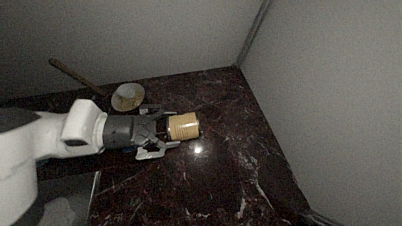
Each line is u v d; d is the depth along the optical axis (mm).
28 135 118
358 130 231
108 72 588
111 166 451
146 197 398
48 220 317
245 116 538
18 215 105
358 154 236
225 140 486
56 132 150
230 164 440
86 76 586
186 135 254
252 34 495
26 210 112
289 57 363
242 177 418
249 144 474
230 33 502
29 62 461
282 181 406
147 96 616
